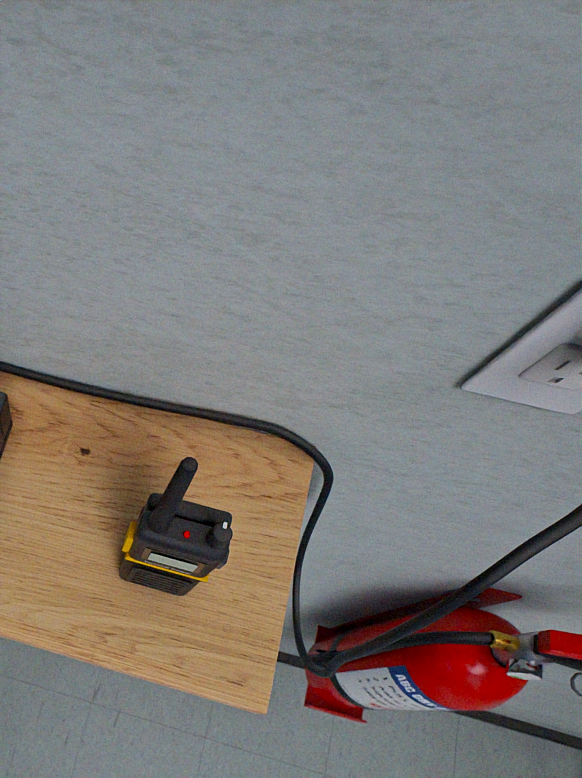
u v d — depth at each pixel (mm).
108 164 286
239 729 1355
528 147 226
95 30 232
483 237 265
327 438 455
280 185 270
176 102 249
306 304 333
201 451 465
